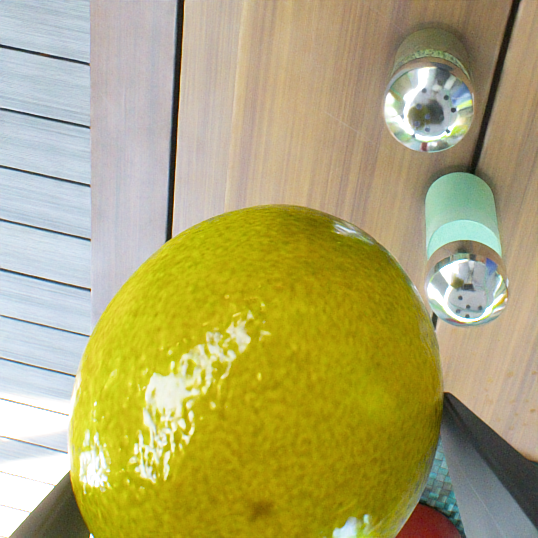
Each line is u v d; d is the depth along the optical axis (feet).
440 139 0.573
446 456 0.343
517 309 0.953
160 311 0.264
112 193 2.099
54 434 4.720
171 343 0.250
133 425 0.238
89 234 3.998
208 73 1.894
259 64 0.867
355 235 0.333
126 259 2.191
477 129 0.859
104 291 2.257
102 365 0.262
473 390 1.020
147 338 0.256
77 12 3.458
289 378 0.242
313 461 0.235
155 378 0.243
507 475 0.261
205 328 0.252
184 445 0.229
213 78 1.897
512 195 0.886
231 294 0.263
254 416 0.233
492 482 0.269
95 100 1.980
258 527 0.229
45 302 4.256
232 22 1.825
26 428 4.739
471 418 0.316
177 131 2.033
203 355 0.244
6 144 3.838
